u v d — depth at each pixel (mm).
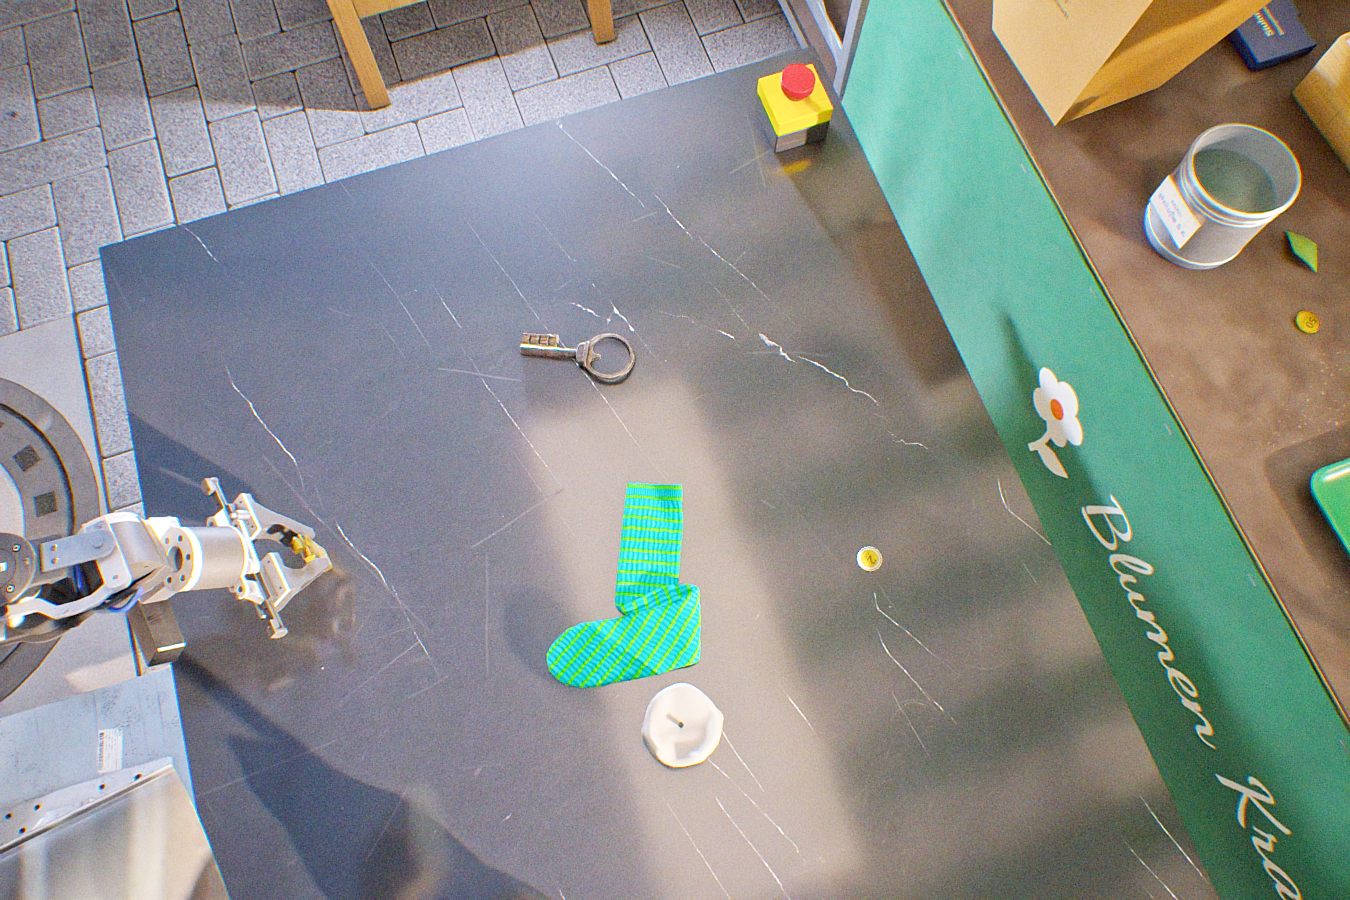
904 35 1221
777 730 965
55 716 1260
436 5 2221
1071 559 1247
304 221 1152
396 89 2146
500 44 2184
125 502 1847
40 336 1960
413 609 1005
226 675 985
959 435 1063
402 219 1153
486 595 1009
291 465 1055
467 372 1090
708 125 1193
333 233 1147
